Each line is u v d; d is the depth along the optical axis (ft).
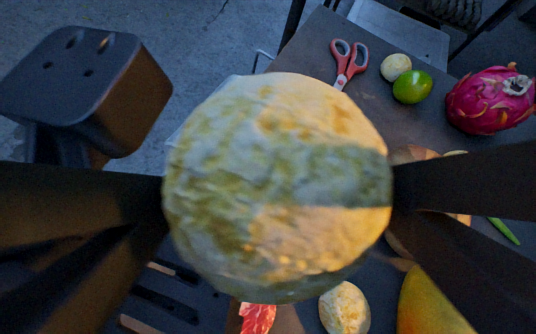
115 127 0.334
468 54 6.864
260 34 5.403
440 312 0.732
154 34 4.699
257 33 5.394
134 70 0.343
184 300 0.394
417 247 0.173
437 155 1.051
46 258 0.317
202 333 0.383
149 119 0.380
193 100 4.267
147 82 0.365
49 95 0.329
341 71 1.452
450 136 1.467
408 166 0.177
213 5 5.441
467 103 1.320
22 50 3.951
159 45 4.615
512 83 1.289
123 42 0.354
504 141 1.544
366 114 1.397
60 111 0.313
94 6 4.643
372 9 4.729
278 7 5.954
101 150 0.351
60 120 0.306
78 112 0.307
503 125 1.314
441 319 0.721
